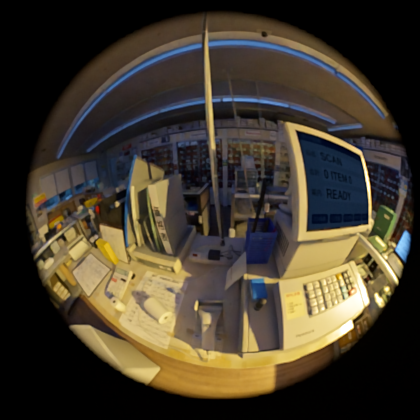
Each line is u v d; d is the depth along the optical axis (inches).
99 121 41.32
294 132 8.18
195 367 10.87
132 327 6.47
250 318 7.50
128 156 137.05
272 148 115.30
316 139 7.83
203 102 62.33
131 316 8.00
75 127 23.01
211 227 90.56
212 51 16.61
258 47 12.02
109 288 10.27
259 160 123.07
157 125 105.22
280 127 90.39
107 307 7.33
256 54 16.51
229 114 96.11
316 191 7.63
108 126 57.79
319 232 7.39
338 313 3.71
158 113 73.05
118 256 17.06
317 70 12.45
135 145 129.63
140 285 13.49
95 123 40.12
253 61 21.28
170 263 16.21
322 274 8.36
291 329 4.70
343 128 48.80
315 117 60.43
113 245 17.05
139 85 28.13
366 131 28.75
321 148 7.72
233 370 9.99
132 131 98.80
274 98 52.42
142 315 8.83
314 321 4.45
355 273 6.20
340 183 7.28
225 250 22.75
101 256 16.52
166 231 16.18
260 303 7.54
